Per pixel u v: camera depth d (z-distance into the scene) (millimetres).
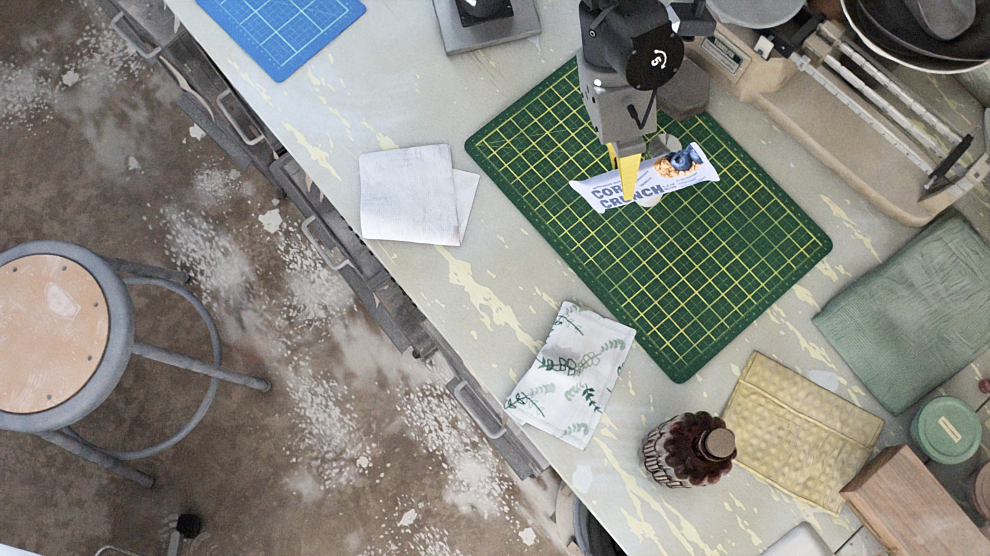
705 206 1127
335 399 1994
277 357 2022
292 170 1309
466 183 1142
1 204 2136
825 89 1148
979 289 1084
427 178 1134
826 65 1182
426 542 1908
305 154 1160
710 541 1022
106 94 2209
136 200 2131
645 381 1073
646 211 1127
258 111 1178
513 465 1710
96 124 2188
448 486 1939
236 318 2048
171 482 1951
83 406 1404
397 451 1961
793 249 1110
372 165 1143
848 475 1033
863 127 1133
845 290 1091
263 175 2000
